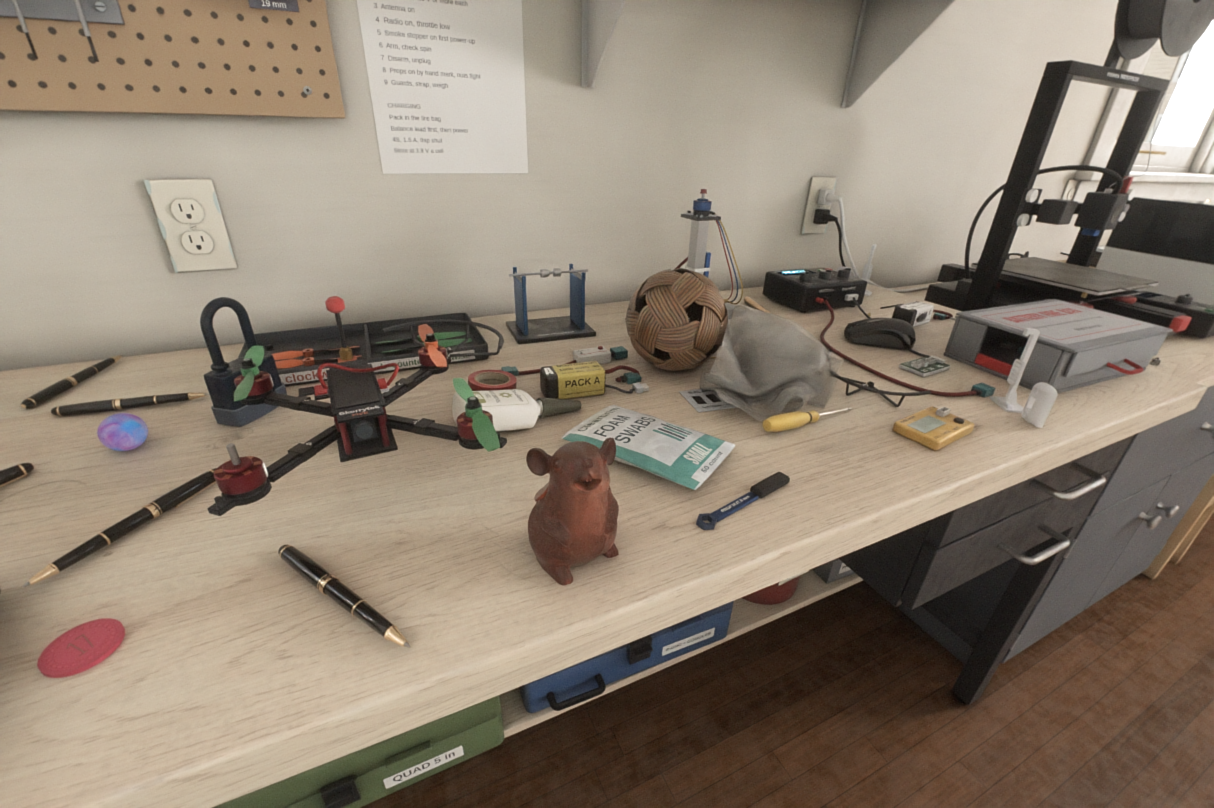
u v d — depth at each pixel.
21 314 0.630
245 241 0.700
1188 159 1.841
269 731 0.265
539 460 0.347
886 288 1.227
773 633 1.230
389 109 0.706
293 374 0.614
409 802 0.893
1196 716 1.065
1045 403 0.571
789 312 0.952
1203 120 1.789
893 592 0.677
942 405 0.629
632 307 0.663
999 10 1.090
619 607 0.345
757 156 0.989
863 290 0.977
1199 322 1.002
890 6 0.904
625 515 0.428
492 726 0.774
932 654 1.189
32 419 0.533
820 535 0.415
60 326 0.652
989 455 0.529
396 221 0.770
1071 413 0.620
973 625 1.057
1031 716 1.061
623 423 0.523
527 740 0.994
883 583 0.689
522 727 0.841
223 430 0.526
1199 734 1.031
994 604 1.081
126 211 0.633
